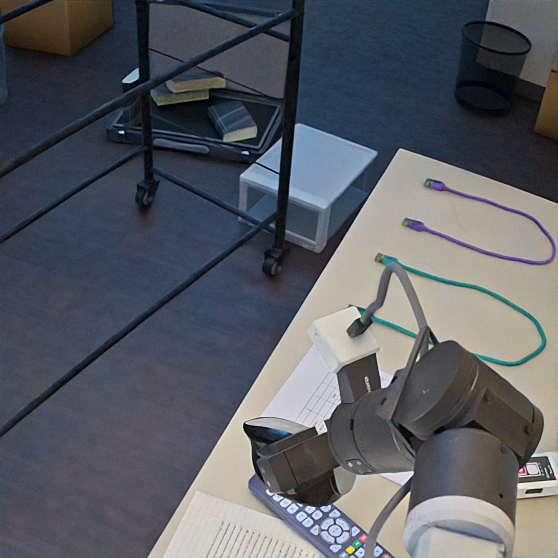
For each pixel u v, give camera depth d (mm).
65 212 2477
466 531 419
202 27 2614
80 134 2706
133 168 2596
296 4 1644
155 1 2575
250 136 2591
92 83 2893
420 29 3199
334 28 3165
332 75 2941
